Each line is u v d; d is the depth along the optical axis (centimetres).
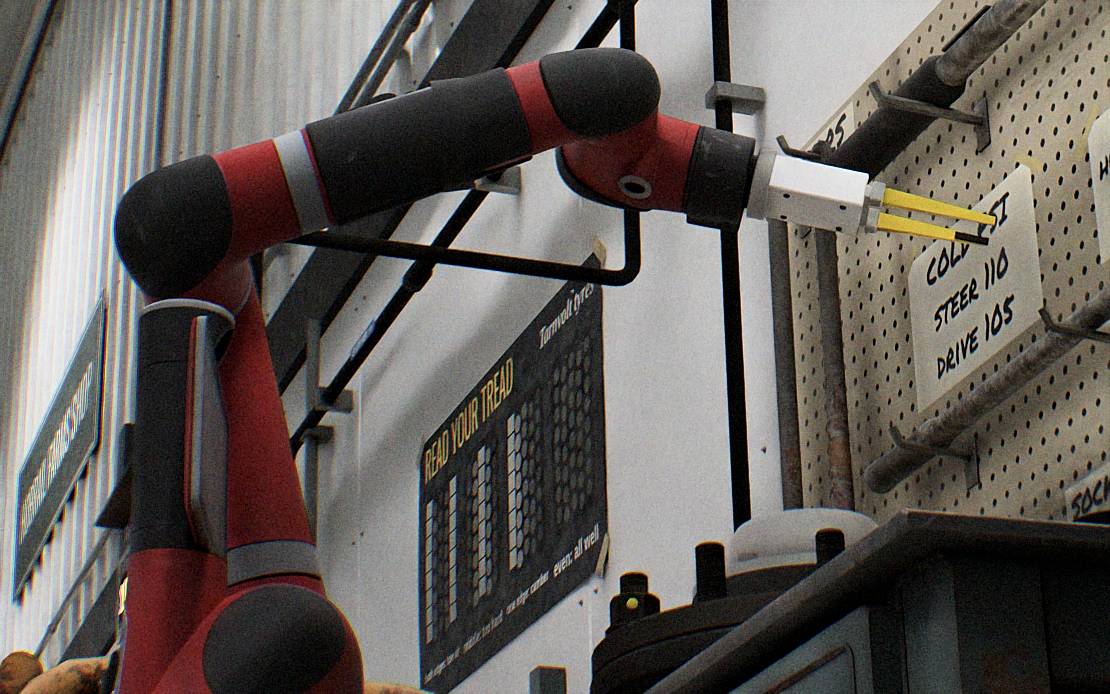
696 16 352.0
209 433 209.0
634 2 362.6
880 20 297.9
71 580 789.3
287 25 597.0
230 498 227.0
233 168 224.7
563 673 272.4
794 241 303.4
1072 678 119.9
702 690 138.9
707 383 328.2
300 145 226.4
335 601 482.2
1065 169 247.8
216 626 201.9
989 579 119.9
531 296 398.7
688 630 187.0
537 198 403.3
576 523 364.1
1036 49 256.9
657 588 333.2
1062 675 119.7
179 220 222.0
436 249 331.9
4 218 1101.5
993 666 117.9
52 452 848.5
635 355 353.3
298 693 200.9
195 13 703.9
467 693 399.9
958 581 119.2
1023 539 119.5
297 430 501.4
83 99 898.2
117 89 830.5
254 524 226.0
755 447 311.3
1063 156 248.6
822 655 125.2
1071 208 245.6
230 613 203.0
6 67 1049.1
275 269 570.2
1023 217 253.9
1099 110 243.7
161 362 213.6
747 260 322.5
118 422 733.1
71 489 797.8
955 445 259.1
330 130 227.3
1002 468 249.5
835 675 123.8
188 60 713.8
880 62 296.1
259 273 319.7
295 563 226.0
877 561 120.6
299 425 528.3
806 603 125.8
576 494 365.6
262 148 226.5
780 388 289.0
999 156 260.4
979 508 252.4
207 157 225.8
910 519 117.3
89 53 906.8
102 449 750.7
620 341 359.5
